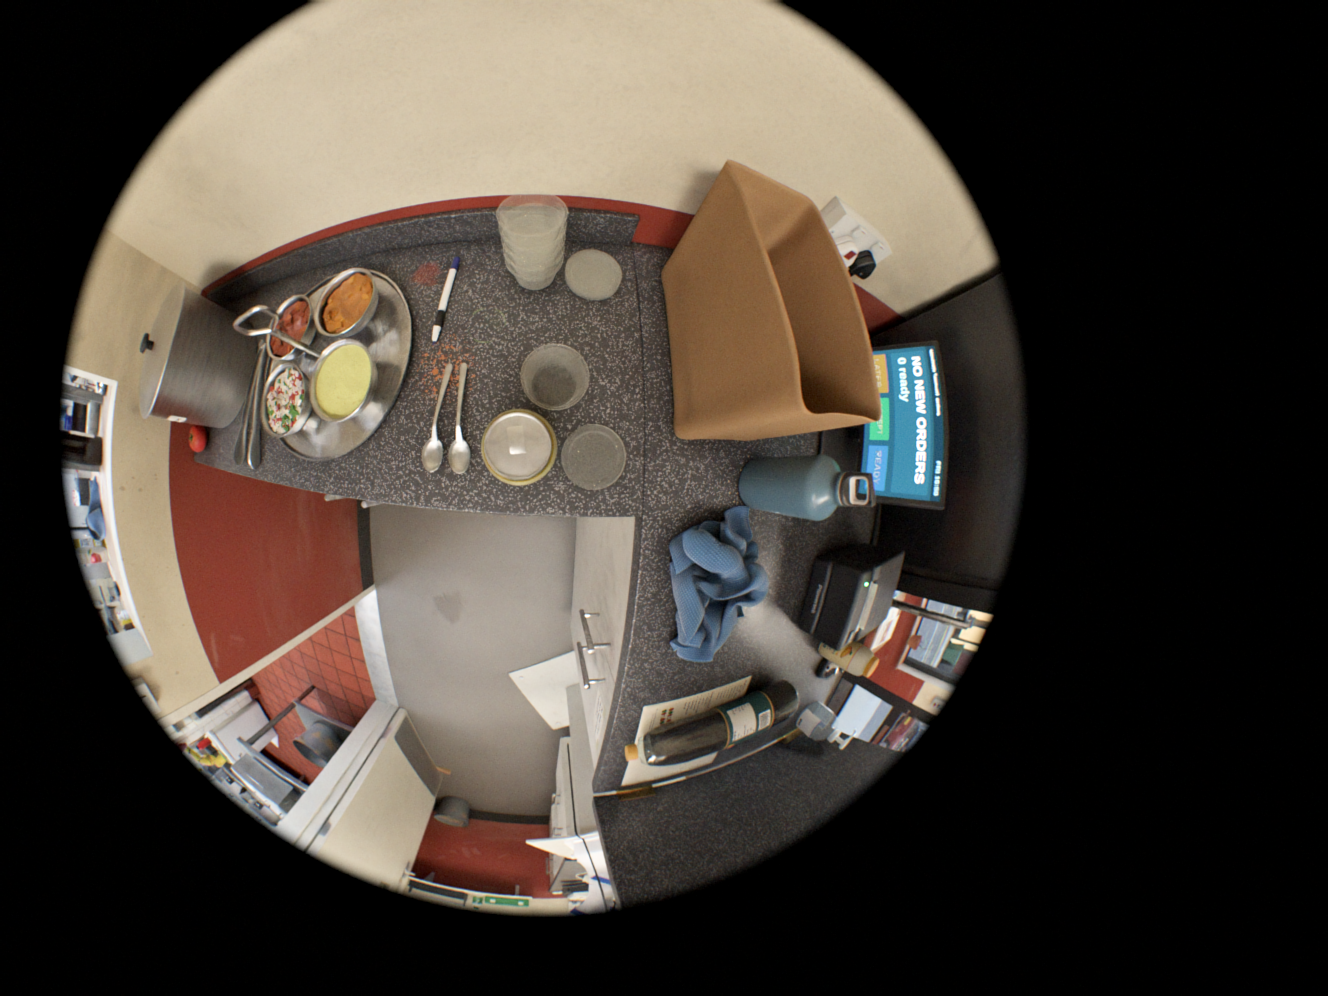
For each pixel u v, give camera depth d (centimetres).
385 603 118.8
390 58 8.7
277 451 35.4
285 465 35.1
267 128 9.7
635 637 32.9
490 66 12.3
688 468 35.4
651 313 37.6
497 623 118.7
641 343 37.2
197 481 35.7
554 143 22.7
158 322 16.4
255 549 53.2
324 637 114.7
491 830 71.7
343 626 116.3
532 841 22.6
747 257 17.6
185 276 24.0
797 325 24.9
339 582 92.8
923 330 23.5
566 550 122.8
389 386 35.9
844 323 17.6
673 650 32.5
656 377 36.6
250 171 14.1
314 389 31.8
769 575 33.6
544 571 121.7
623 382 36.5
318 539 84.5
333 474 35.1
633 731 30.5
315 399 31.6
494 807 95.7
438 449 35.3
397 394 35.5
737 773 22.6
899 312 30.4
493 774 103.3
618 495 35.1
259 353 36.2
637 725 30.7
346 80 9.3
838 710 81.1
